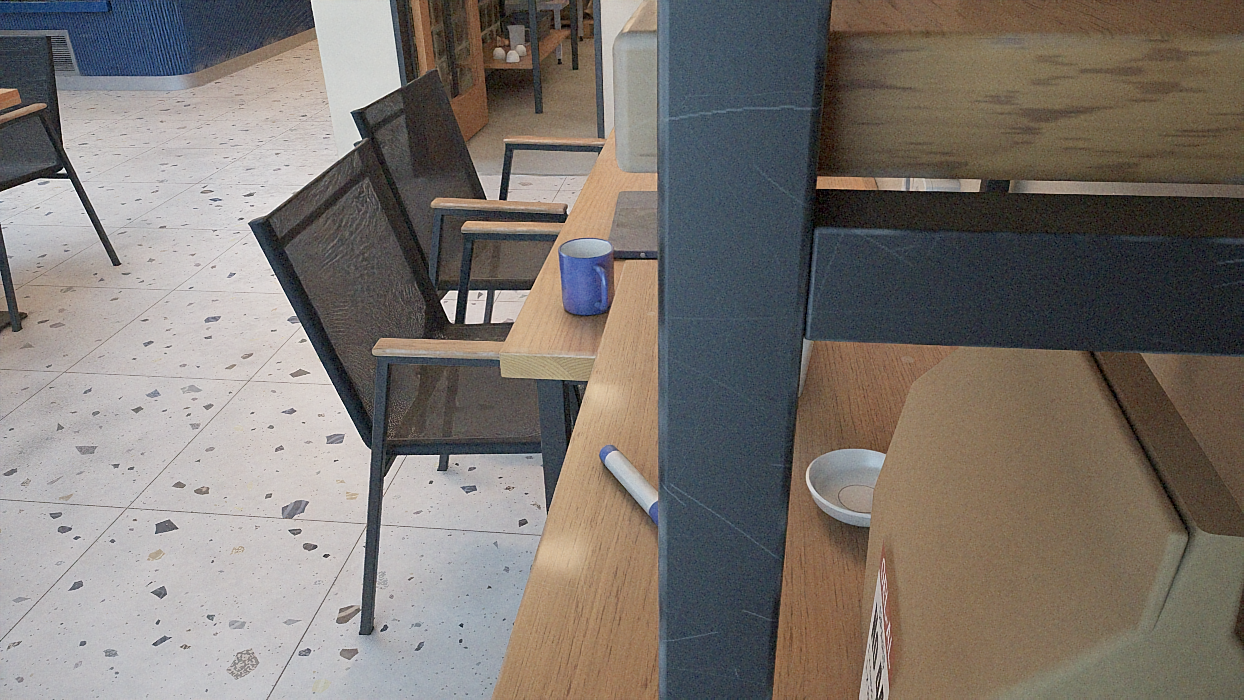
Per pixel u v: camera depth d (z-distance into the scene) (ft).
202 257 11.506
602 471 2.223
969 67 0.475
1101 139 0.485
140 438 7.829
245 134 16.896
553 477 4.424
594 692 1.629
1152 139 0.481
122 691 5.397
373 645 5.688
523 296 10.271
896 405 2.466
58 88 20.809
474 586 6.140
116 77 20.512
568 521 2.056
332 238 5.252
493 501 6.961
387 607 5.979
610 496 2.135
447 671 5.493
